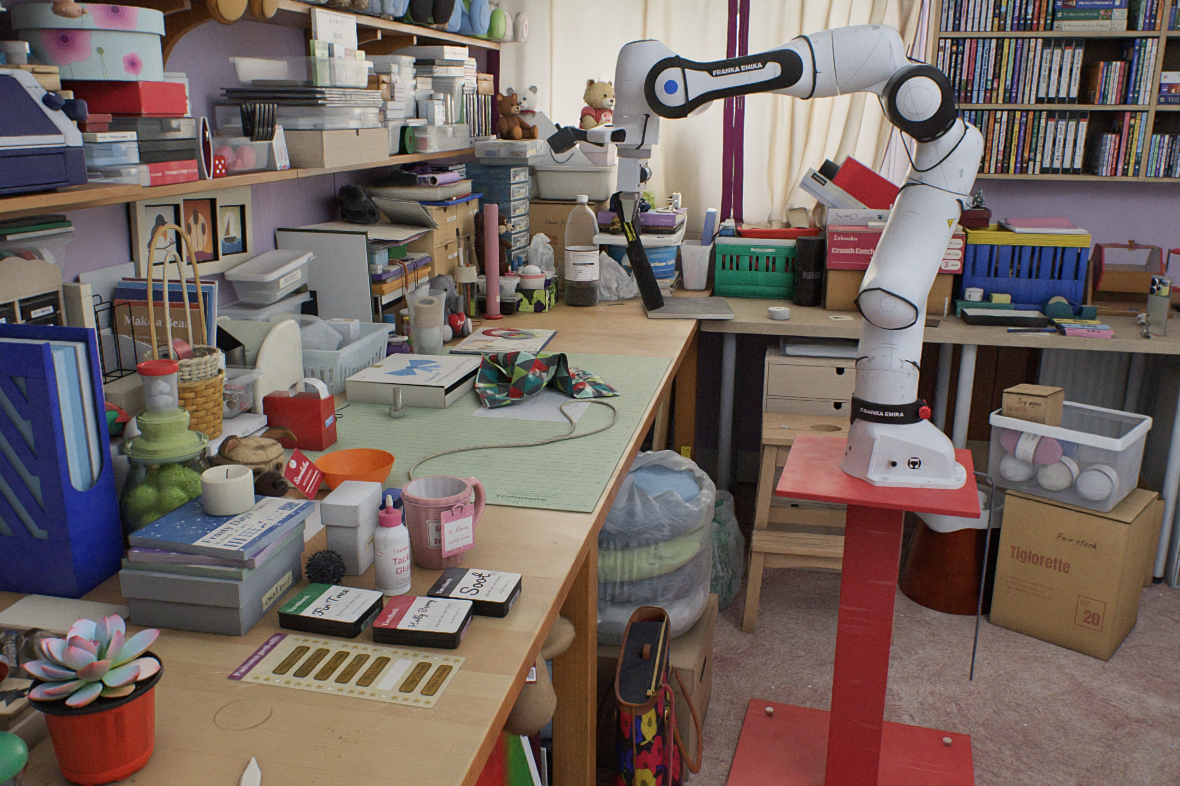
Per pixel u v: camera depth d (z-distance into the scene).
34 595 1.244
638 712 1.733
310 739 0.972
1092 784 2.093
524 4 3.399
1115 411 2.679
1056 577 2.596
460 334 2.651
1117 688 2.441
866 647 1.942
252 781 0.904
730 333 3.026
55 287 1.530
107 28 1.488
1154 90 3.043
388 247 2.460
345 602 1.194
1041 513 2.589
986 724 2.294
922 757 2.156
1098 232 3.310
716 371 3.680
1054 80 3.112
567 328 2.766
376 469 1.632
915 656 2.576
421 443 1.811
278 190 2.413
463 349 2.476
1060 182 3.293
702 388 3.707
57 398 1.184
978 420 3.533
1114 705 2.371
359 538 1.296
